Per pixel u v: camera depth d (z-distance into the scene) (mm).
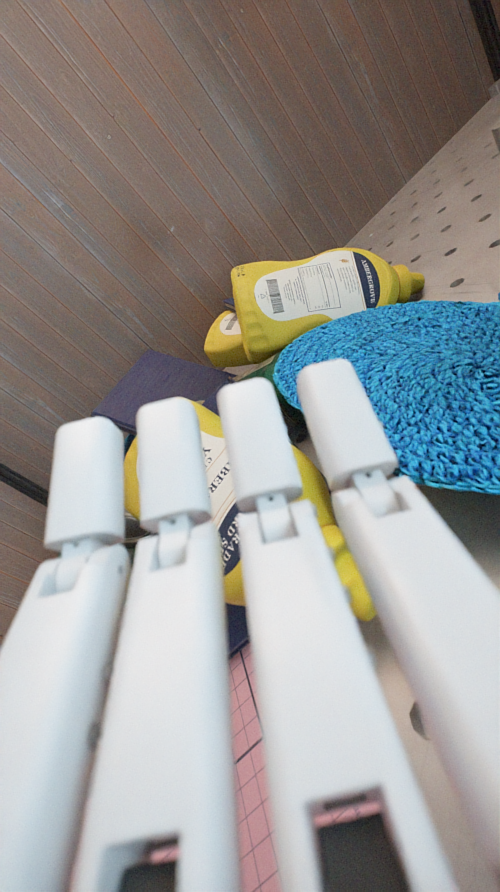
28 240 507
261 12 489
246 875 127
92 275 547
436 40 567
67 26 437
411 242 433
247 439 69
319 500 163
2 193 479
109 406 404
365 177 614
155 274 572
